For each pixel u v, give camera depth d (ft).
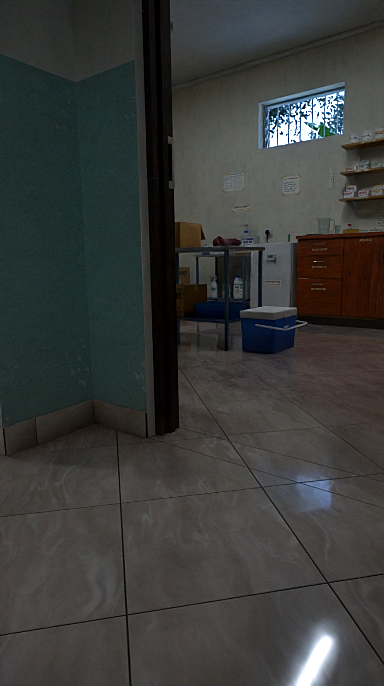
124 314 5.472
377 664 2.390
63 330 5.574
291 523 3.688
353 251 13.893
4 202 4.813
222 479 4.453
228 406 6.705
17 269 5.005
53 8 5.059
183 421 6.098
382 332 13.353
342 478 4.437
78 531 3.620
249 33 14.770
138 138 4.949
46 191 5.204
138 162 4.988
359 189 15.308
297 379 8.181
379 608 2.775
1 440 5.094
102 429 5.846
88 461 4.903
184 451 5.127
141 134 4.979
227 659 2.433
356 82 14.867
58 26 5.130
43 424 5.422
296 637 2.569
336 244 14.184
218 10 13.396
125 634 2.607
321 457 4.918
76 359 5.776
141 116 4.953
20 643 2.556
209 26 14.296
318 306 14.841
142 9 4.803
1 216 4.801
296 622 2.676
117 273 5.440
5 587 3.002
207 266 19.544
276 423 5.971
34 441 5.344
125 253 5.309
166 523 3.713
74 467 4.763
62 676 2.347
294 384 7.851
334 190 15.814
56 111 5.211
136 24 4.772
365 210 15.292
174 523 3.712
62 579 3.070
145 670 2.375
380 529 3.588
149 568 3.168
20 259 5.023
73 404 5.805
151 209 5.140
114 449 5.211
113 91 5.047
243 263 16.657
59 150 5.291
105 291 5.615
